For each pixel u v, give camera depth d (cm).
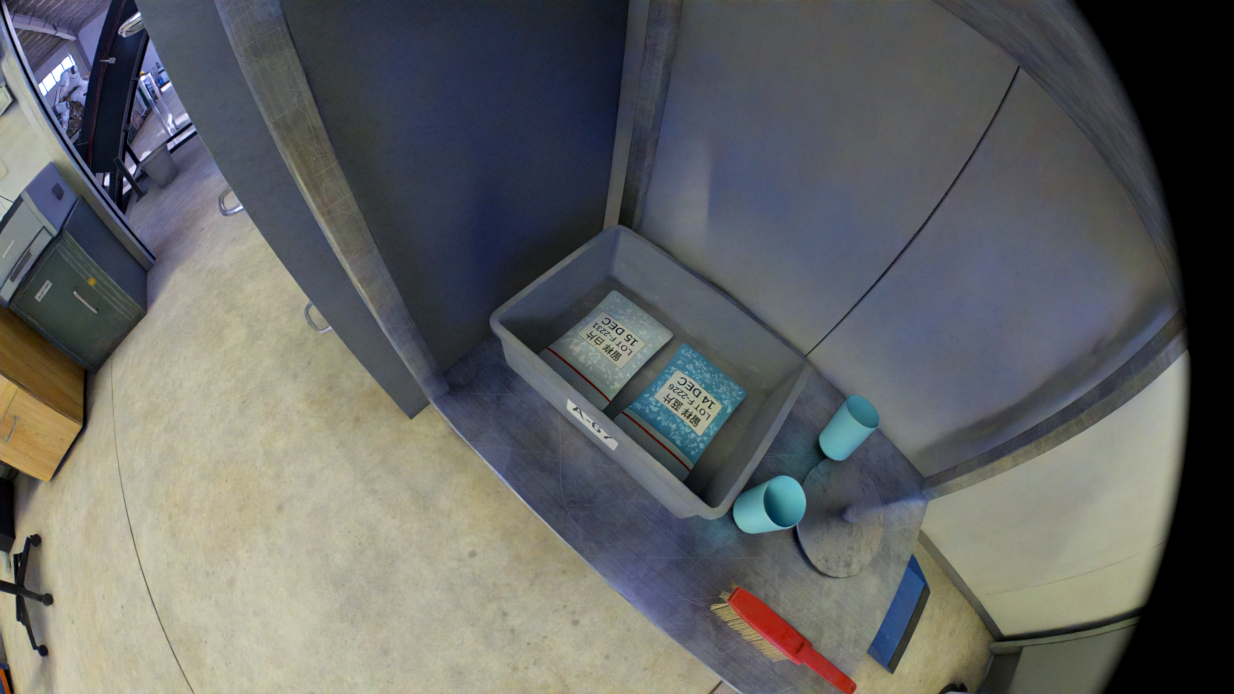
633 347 59.1
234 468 72.3
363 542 65.7
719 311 55.0
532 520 68.2
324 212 25.5
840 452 47.3
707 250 67.6
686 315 61.5
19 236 34.4
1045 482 22.8
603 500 50.8
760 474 51.2
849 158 35.3
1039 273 17.7
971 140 18.9
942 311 34.9
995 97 12.6
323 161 22.5
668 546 47.2
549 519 49.7
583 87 49.3
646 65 42.6
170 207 142.1
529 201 60.5
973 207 23.4
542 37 37.6
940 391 40.7
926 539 54.7
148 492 67.1
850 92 28.9
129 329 95.5
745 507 43.9
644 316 63.2
